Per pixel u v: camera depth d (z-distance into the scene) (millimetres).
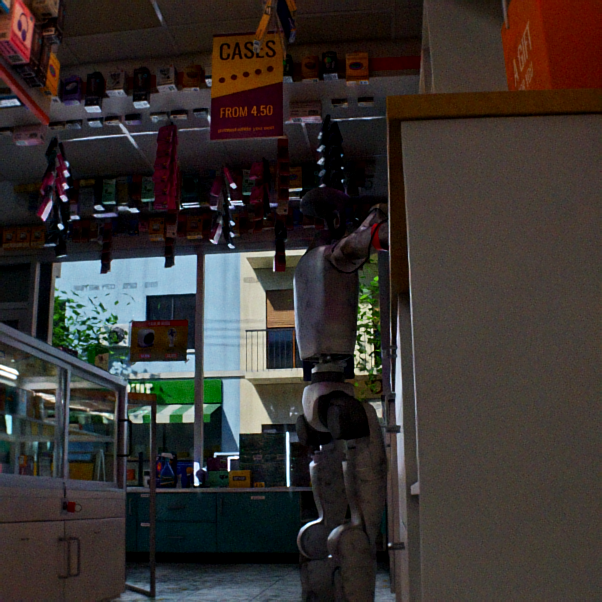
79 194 6032
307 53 4220
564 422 756
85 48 4187
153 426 3766
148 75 4213
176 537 5529
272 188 5847
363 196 6454
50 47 3232
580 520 731
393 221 1166
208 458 6100
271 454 6093
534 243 802
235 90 3854
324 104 4917
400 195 1065
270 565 5362
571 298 784
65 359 2517
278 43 3905
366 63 4097
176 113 4471
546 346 775
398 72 4138
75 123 4532
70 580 2427
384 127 5242
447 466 757
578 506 735
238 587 4009
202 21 3991
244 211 6608
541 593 718
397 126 865
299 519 5518
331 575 2037
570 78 895
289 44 4234
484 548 734
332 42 4221
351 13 3949
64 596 2369
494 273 799
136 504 5653
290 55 4125
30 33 3006
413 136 844
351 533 1838
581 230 801
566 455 748
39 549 2223
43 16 3269
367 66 4092
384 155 5671
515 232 807
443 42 1931
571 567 721
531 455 751
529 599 718
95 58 4294
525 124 835
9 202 6361
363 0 3844
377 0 3844
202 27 4046
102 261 6338
